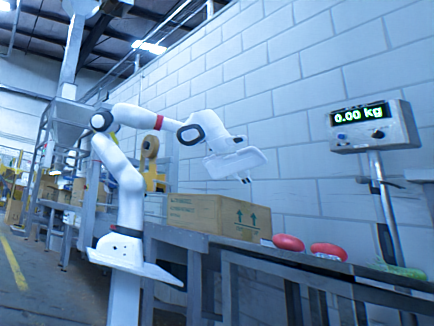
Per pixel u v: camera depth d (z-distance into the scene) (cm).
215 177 113.4
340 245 139.3
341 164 147.3
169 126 133.7
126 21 1103.2
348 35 159.6
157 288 257.0
